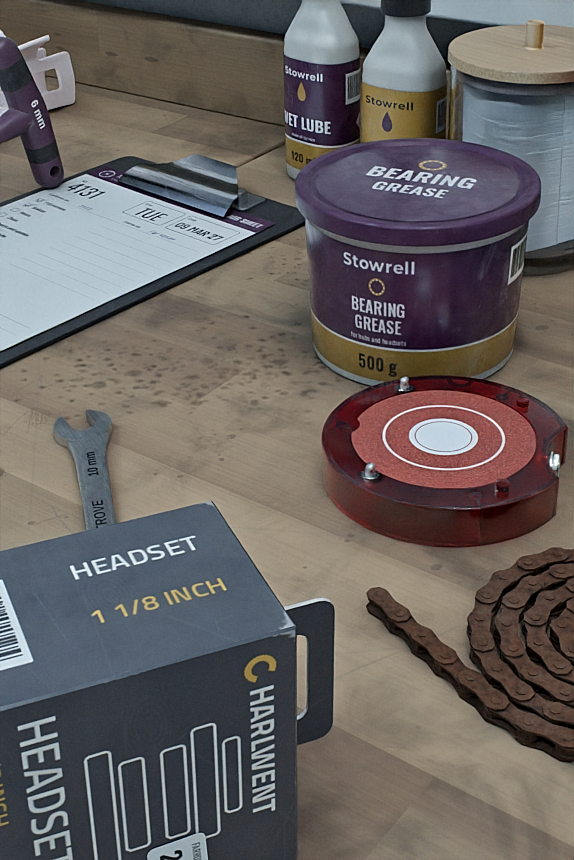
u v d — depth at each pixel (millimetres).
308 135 803
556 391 596
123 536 360
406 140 643
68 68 969
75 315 674
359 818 390
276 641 325
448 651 441
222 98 944
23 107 788
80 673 313
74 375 628
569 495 526
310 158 809
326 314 606
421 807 392
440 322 581
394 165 619
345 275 584
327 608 368
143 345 651
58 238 760
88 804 327
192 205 788
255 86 921
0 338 655
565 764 405
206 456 562
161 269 717
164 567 348
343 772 406
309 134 802
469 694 429
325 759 410
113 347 651
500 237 571
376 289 577
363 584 484
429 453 523
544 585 470
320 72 778
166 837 343
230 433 577
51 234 765
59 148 903
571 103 672
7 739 308
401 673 442
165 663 316
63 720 312
